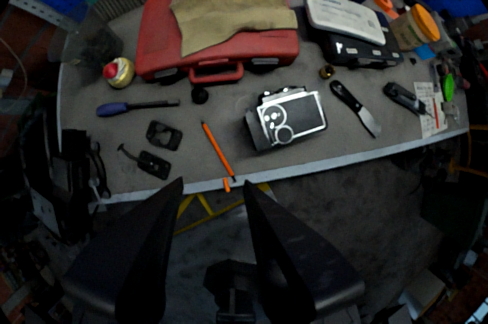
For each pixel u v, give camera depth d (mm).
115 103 320
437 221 1081
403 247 1518
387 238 1460
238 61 311
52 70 424
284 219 65
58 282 1525
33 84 375
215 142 361
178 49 277
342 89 344
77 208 287
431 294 1090
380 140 377
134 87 339
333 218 1371
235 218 418
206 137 363
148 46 271
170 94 347
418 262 1642
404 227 1459
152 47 272
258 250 74
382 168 1325
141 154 358
